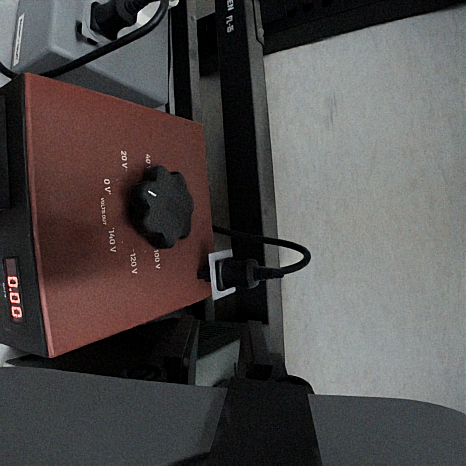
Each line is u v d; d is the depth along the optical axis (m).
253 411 0.050
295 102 0.506
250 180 0.428
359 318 0.465
